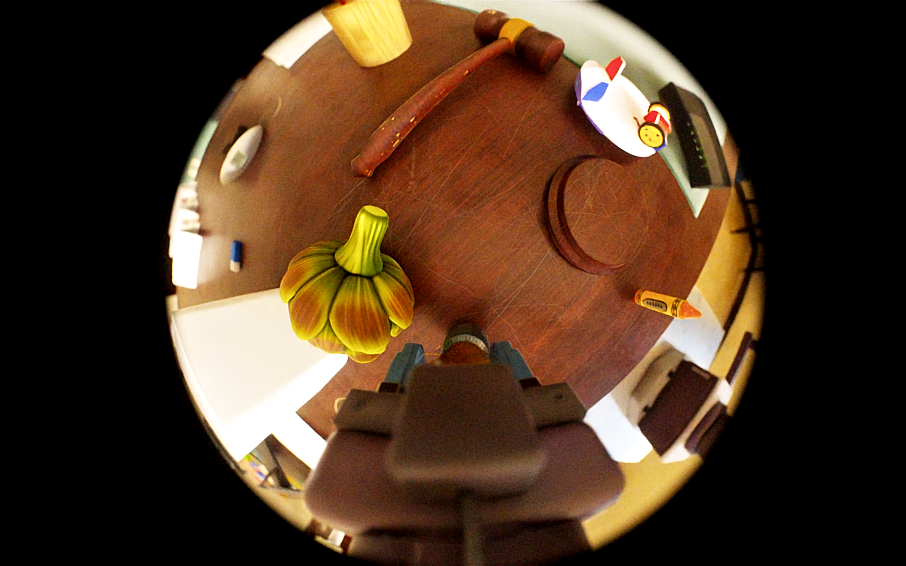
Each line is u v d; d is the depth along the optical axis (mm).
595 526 519
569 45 130
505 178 160
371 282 110
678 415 192
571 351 171
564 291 166
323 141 165
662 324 161
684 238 149
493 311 172
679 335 300
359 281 103
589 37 122
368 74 152
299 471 253
